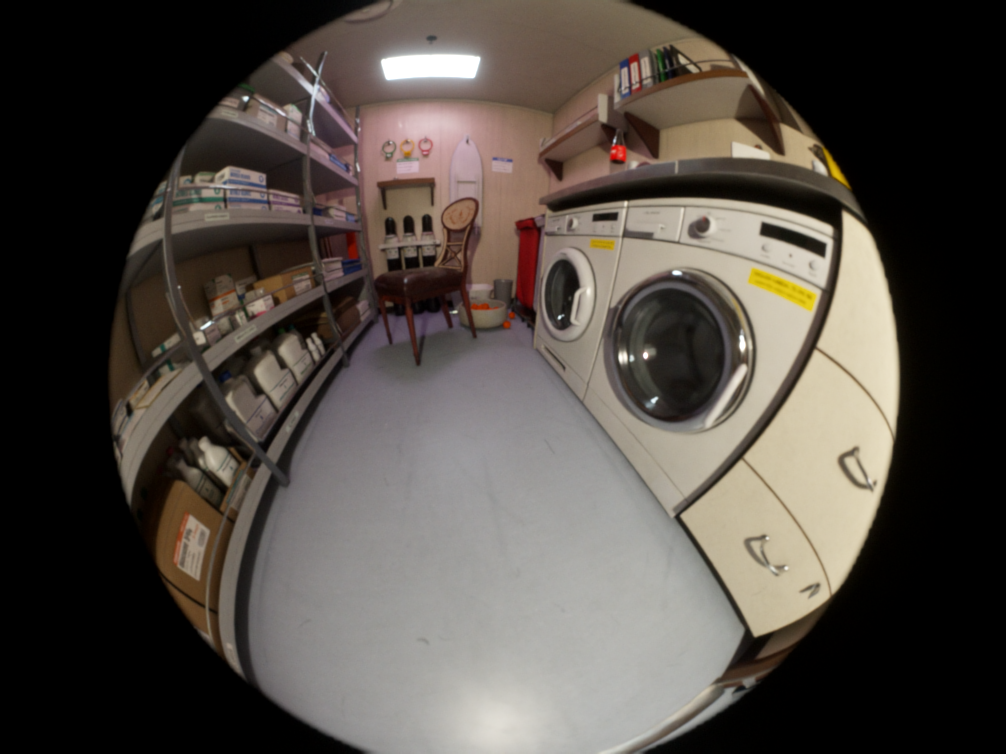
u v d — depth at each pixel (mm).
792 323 202
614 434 783
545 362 1329
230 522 265
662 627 272
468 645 287
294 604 256
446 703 160
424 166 1463
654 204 438
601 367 822
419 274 1059
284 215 523
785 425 217
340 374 1141
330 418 839
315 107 409
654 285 481
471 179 1604
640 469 652
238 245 522
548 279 1080
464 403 982
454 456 738
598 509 579
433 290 1124
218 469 294
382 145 1229
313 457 658
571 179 1473
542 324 1307
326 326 1087
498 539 510
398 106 1028
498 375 1187
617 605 348
